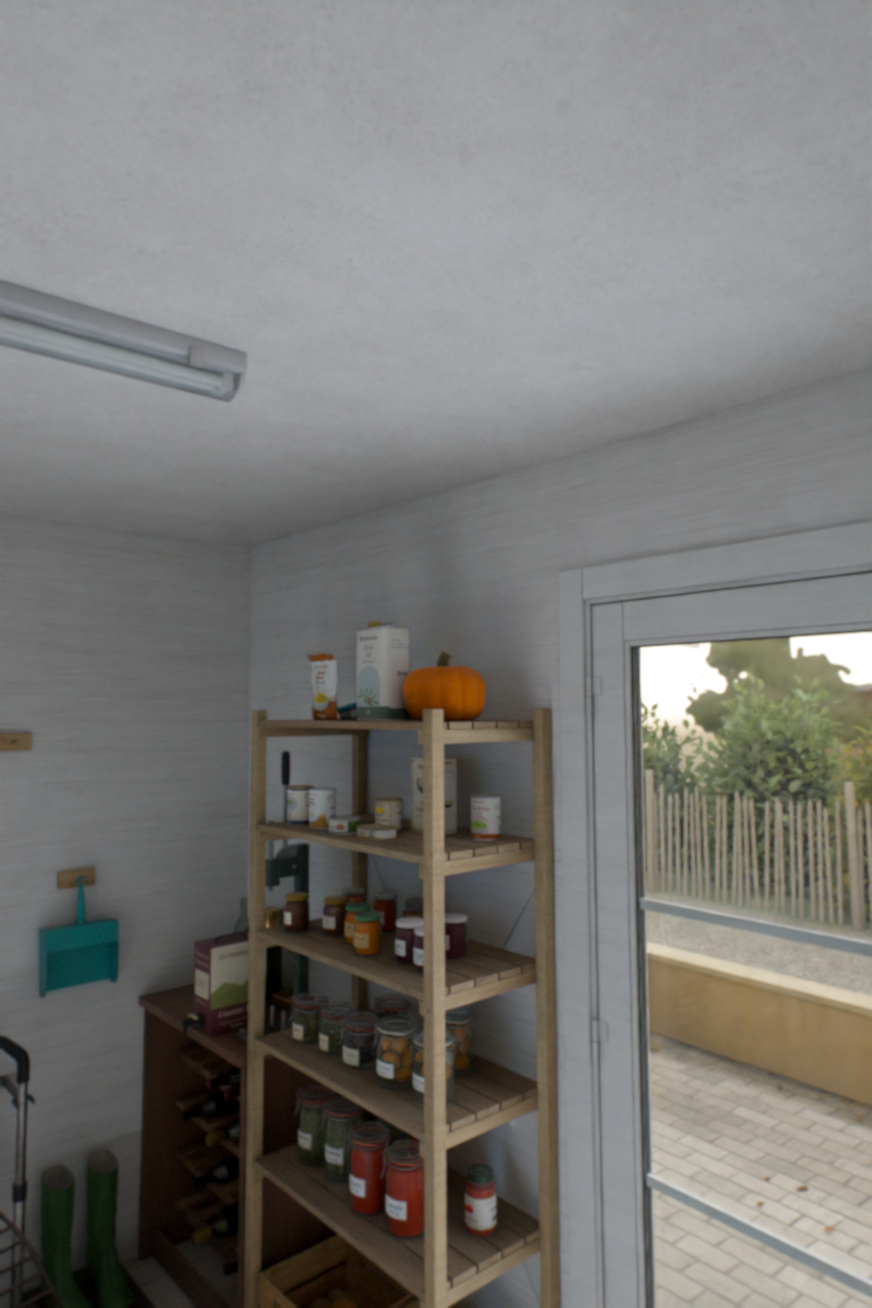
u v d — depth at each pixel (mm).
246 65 882
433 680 2112
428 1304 1905
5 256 1249
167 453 2196
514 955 2253
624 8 814
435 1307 1891
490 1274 2042
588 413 1911
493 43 855
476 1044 2395
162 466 2313
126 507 2779
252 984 2522
